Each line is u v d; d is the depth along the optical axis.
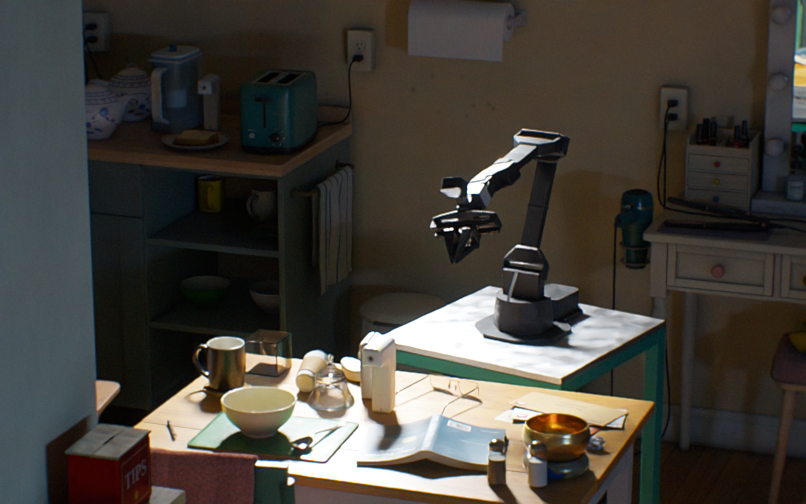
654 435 5.242
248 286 6.742
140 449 2.838
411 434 4.459
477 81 6.449
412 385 4.797
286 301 6.262
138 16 6.756
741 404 6.440
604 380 6.563
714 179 6.077
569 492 4.233
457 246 4.745
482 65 6.431
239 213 6.601
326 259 6.336
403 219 6.641
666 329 6.457
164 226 6.461
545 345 5.020
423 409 4.658
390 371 4.605
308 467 4.351
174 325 6.398
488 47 6.270
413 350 5.017
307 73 6.346
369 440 4.462
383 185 6.633
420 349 5.005
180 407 4.667
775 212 6.063
